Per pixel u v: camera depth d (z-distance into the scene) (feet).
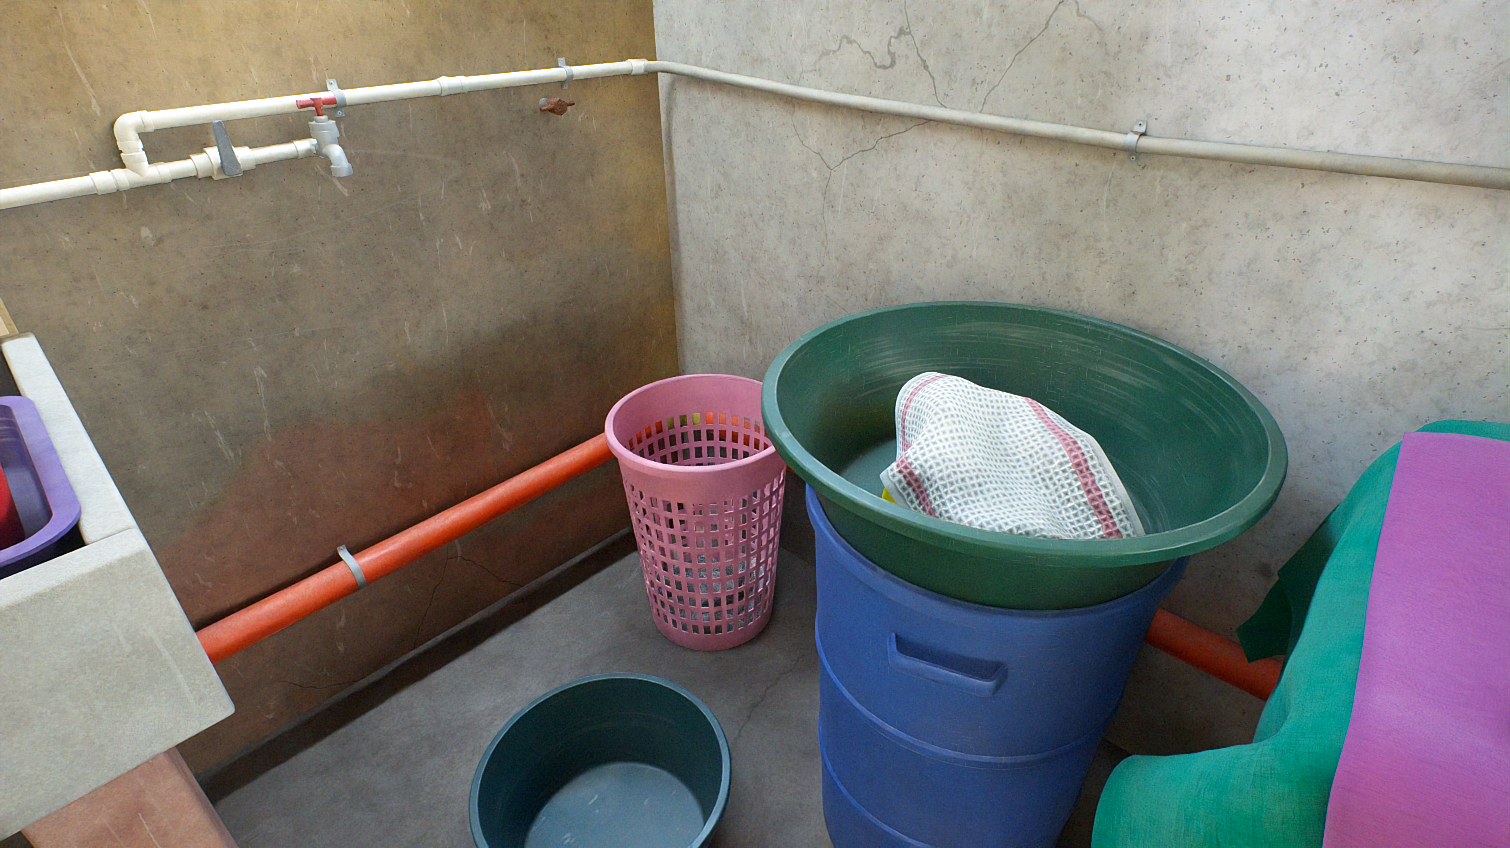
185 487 3.905
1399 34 2.553
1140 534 2.891
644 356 5.890
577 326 5.340
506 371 5.053
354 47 3.769
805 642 5.300
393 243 4.241
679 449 5.468
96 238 3.306
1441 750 1.527
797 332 5.110
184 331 3.667
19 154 3.036
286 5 3.509
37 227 3.153
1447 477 2.158
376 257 4.201
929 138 3.914
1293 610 2.685
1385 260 2.814
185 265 3.578
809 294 4.904
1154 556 2.140
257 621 4.157
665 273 5.751
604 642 5.323
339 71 3.759
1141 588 2.601
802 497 5.735
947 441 2.944
